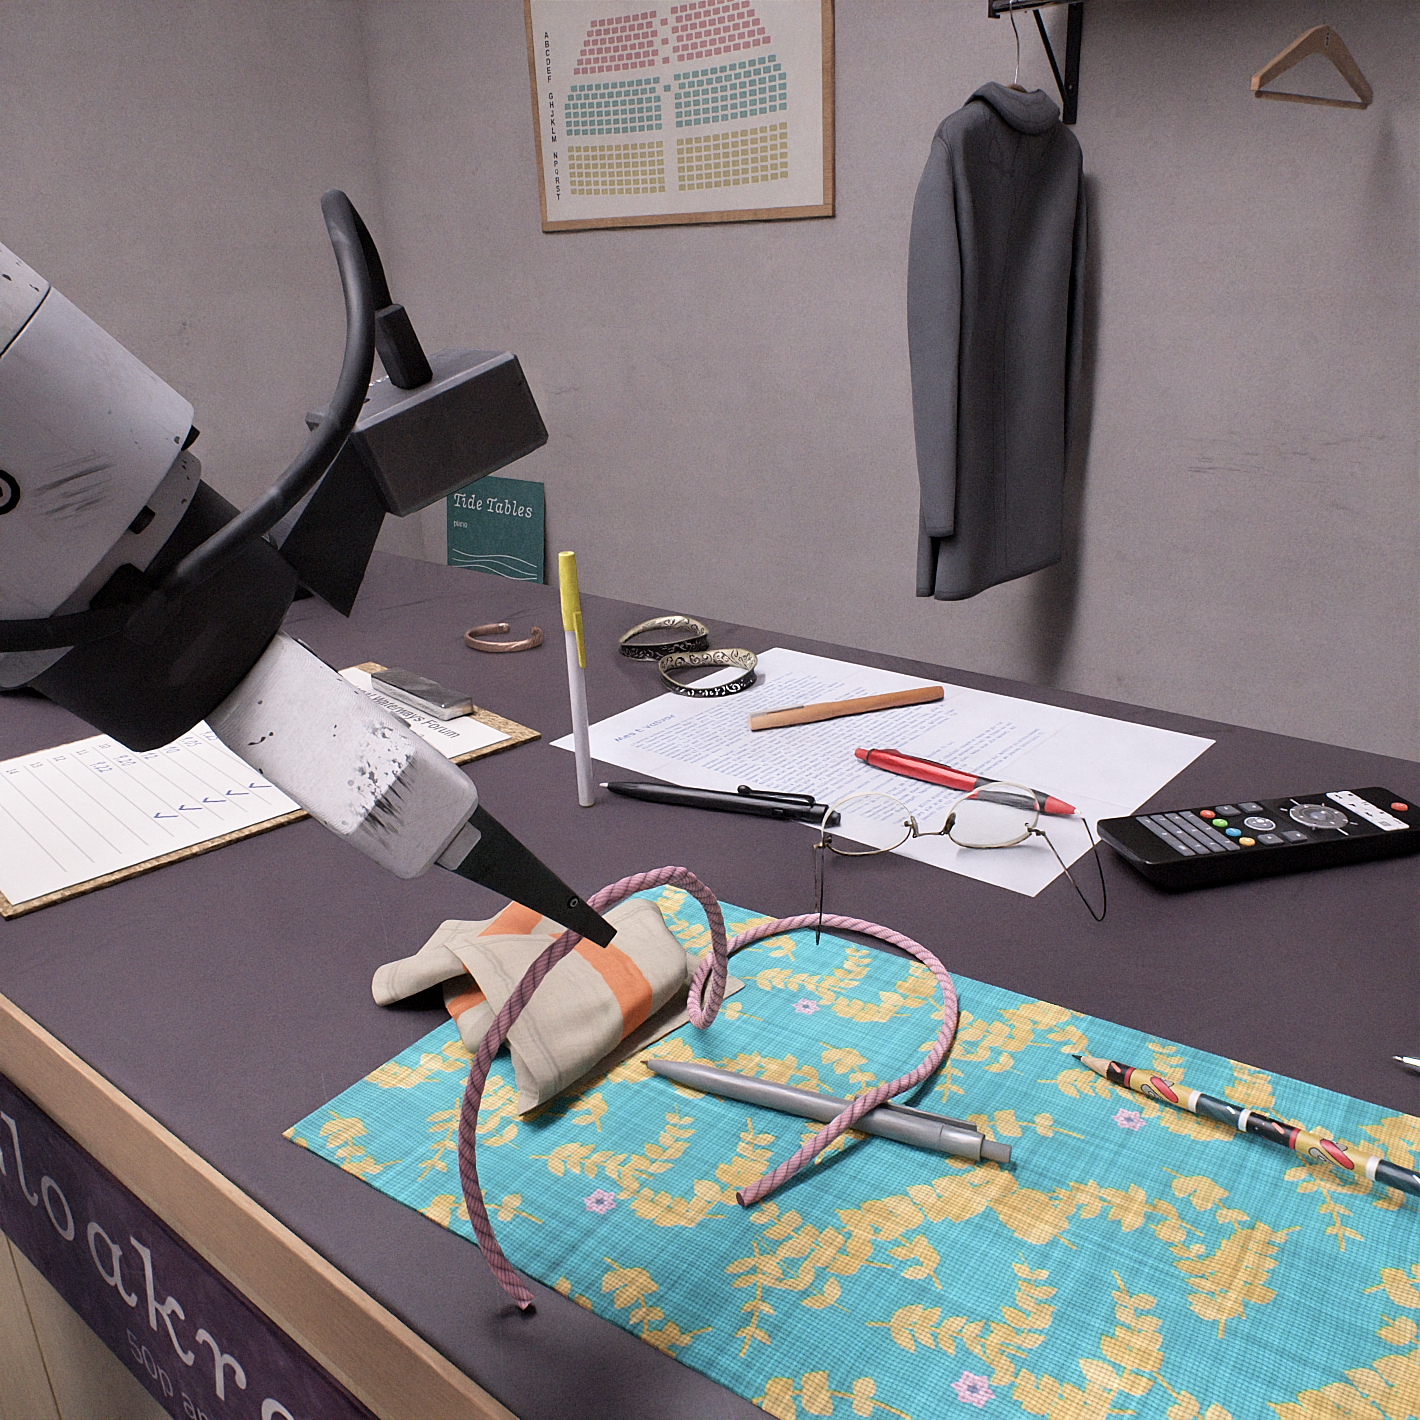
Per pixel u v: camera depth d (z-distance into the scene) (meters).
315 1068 0.494
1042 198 2.112
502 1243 0.401
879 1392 0.344
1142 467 2.343
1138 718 0.803
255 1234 0.424
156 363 3.138
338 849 0.675
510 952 0.503
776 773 0.745
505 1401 0.349
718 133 2.722
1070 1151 0.430
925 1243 0.394
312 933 0.592
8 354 0.225
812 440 2.811
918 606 2.756
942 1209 0.407
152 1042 0.515
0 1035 0.562
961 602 2.682
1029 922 0.575
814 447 2.813
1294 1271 0.378
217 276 3.212
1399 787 0.692
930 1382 0.346
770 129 2.635
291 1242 0.409
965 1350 0.356
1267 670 2.301
